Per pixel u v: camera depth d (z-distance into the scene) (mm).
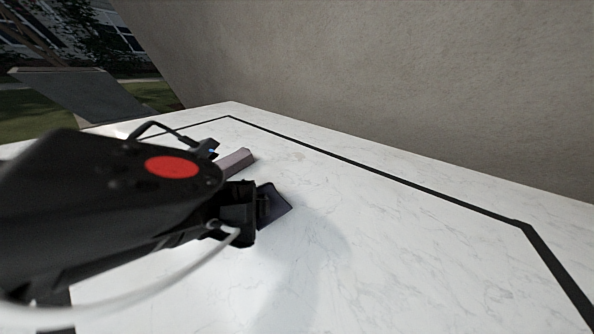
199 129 479
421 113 489
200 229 104
